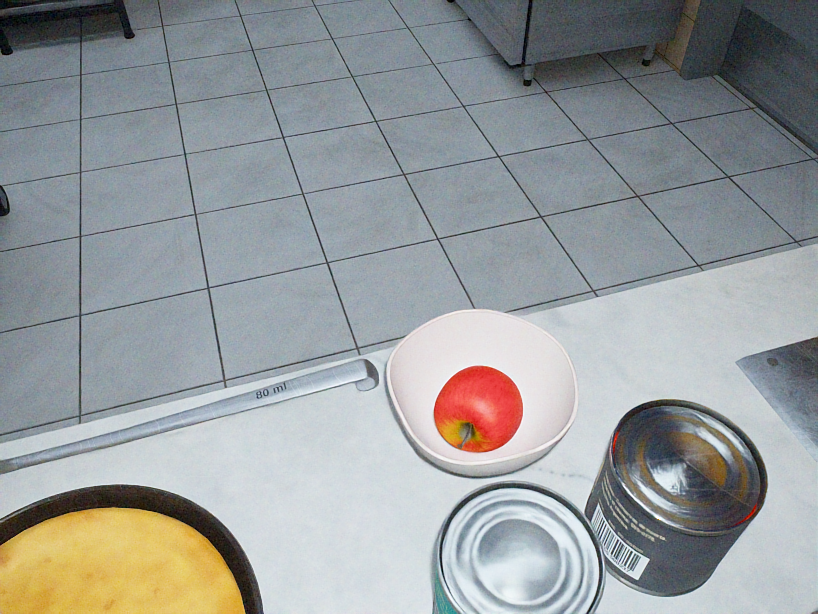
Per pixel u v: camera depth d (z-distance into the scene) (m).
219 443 0.583
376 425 0.596
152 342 1.839
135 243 2.107
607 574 0.508
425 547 0.522
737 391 0.622
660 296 0.702
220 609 0.467
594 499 0.505
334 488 0.555
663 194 2.281
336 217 2.194
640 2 2.592
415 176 2.343
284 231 2.147
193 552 0.494
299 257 2.067
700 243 2.116
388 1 3.284
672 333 0.668
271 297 1.953
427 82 2.770
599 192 2.286
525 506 0.441
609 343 0.660
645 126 2.557
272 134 2.513
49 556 0.498
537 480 0.560
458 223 2.176
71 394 1.723
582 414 0.604
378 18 3.160
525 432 0.572
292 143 2.475
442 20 3.148
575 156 2.426
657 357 0.648
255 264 2.045
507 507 0.440
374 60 2.892
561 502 0.444
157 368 1.779
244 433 0.590
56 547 0.502
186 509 0.519
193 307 1.926
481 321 0.599
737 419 0.601
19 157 2.410
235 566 0.500
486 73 2.821
